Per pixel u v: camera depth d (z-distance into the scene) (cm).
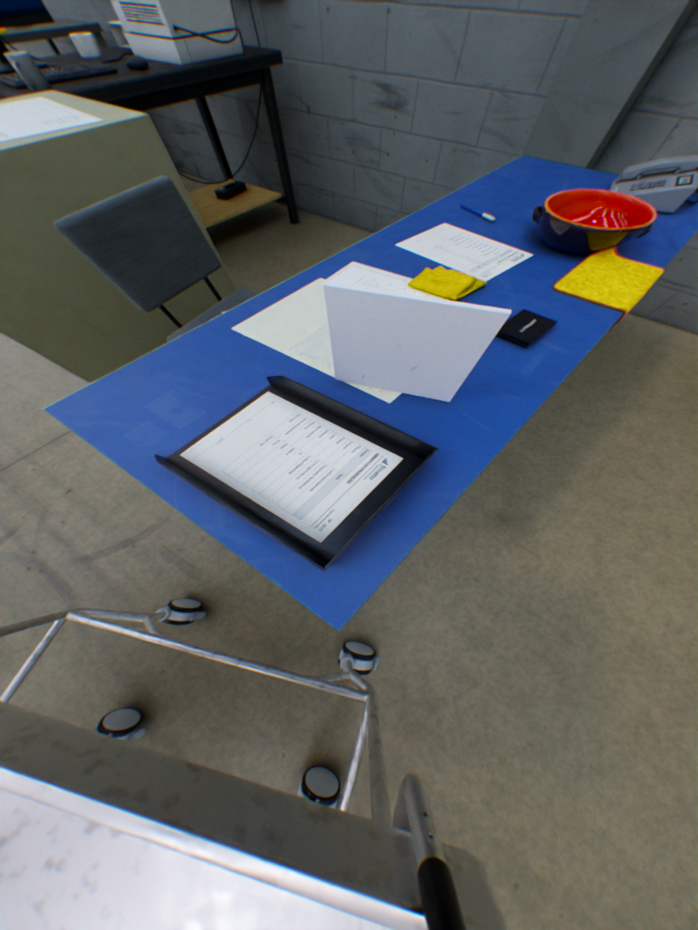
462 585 100.7
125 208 71.7
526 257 73.0
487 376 54.3
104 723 77.7
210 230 216.8
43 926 27.3
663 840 72.7
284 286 67.9
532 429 131.2
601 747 80.9
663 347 155.7
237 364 56.1
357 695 66.1
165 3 114.6
